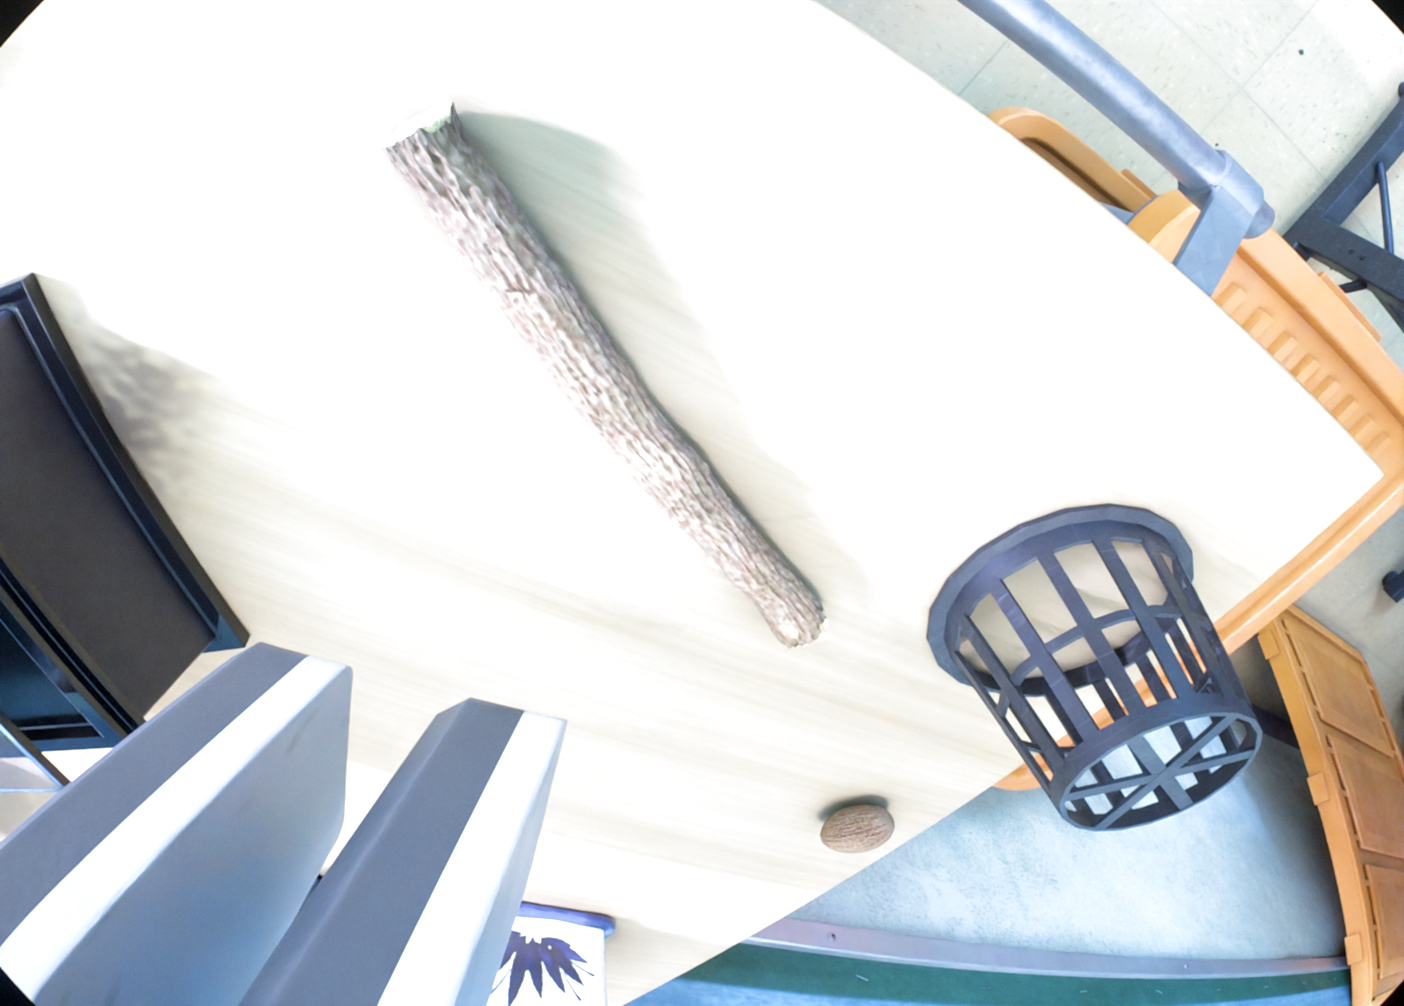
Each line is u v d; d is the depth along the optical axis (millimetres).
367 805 292
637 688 261
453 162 148
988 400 206
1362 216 1128
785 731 281
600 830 311
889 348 194
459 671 250
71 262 160
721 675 260
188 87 142
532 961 327
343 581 224
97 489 186
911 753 296
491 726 59
